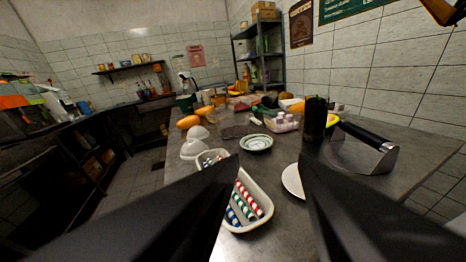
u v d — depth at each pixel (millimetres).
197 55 2462
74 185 1344
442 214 683
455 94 543
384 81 781
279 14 1323
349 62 930
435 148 291
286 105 684
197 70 2580
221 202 54
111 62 1920
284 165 333
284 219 212
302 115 613
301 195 235
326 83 1163
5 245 581
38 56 1614
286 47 1427
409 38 618
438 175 667
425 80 618
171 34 2175
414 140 332
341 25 882
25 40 1477
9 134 935
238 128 557
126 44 2015
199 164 337
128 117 2018
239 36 1733
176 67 2430
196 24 2233
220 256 175
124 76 2195
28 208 1097
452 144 292
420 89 646
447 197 651
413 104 690
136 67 2191
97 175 1530
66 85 1938
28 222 994
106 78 2108
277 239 186
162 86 2255
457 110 551
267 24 1344
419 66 621
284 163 340
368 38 775
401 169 256
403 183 227
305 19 1104
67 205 1141
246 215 217
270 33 1561
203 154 382
